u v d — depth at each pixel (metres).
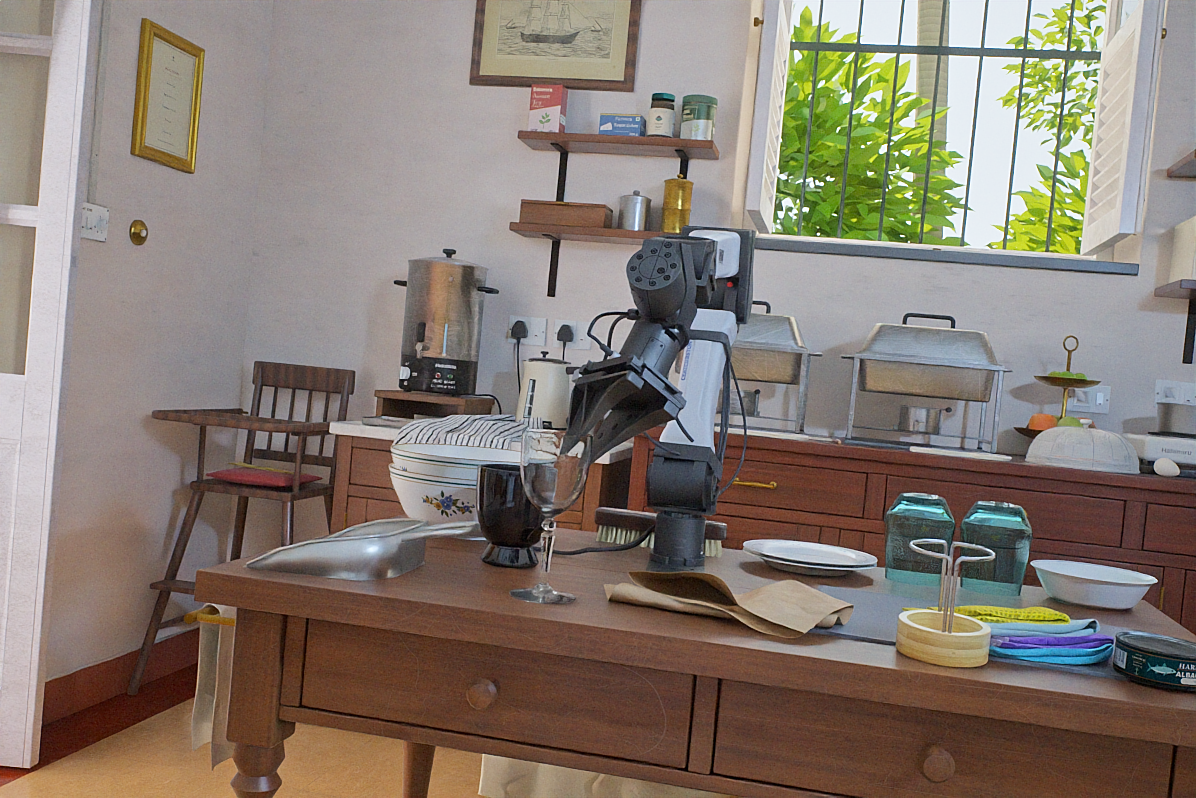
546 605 1.162
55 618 2.868
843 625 1.183
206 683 1.349
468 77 3.470
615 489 3.111
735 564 1.540
